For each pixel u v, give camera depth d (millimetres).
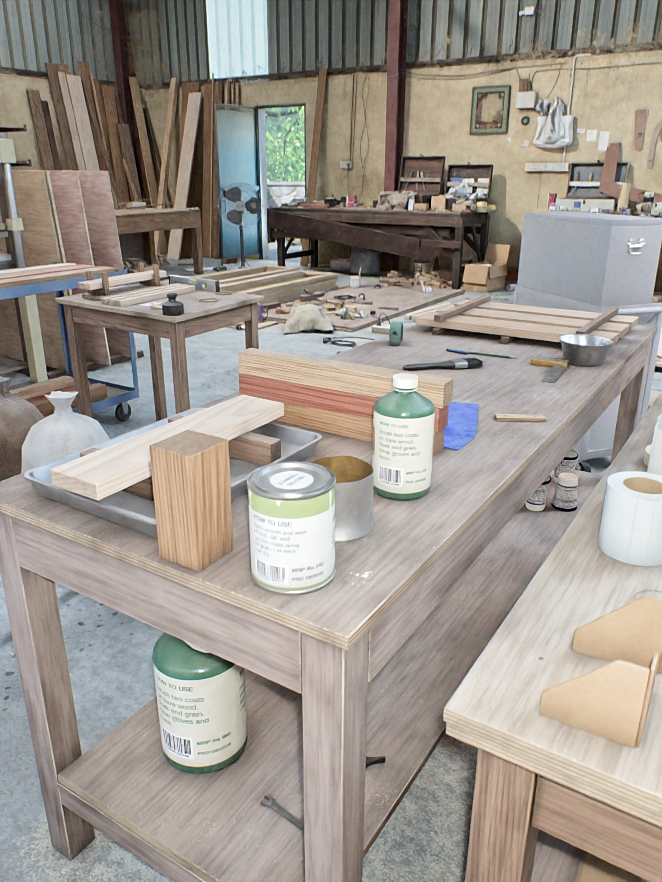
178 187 10672
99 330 4636
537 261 3221
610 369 1839
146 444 1116
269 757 1335
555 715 698
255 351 1442
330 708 840
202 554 897
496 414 1467
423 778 1564
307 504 813
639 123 7599
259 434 1232
